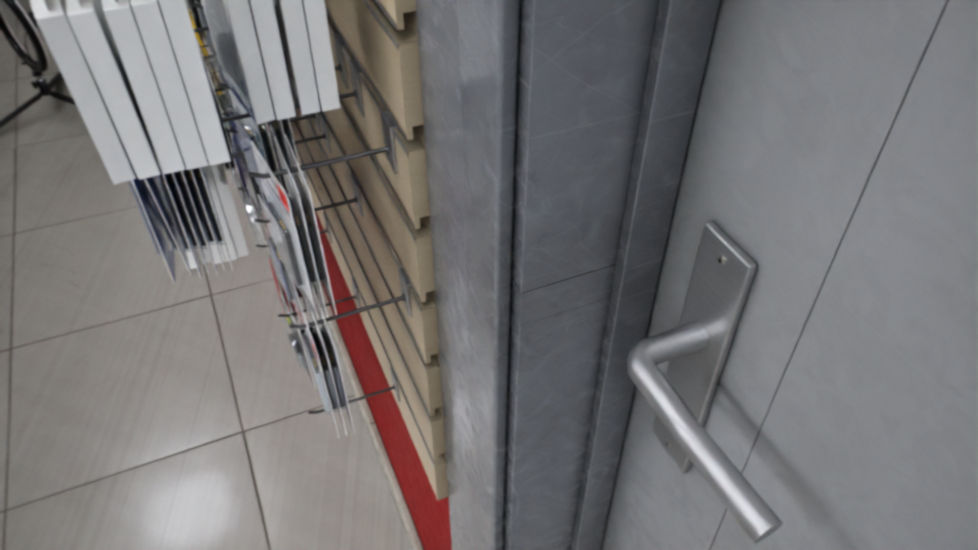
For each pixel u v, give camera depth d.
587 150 0.420
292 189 0.594
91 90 0.455
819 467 0.410
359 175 0.797
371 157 0.712
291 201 0.630
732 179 0.410
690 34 0.383
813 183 0.355
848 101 0.324
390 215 0.700
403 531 1.480
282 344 1.826
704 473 0.400
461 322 0.614
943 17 0.275
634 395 0.600
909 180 0.306
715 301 0.447
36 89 2.669
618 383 0.576
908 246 0.316
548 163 0.415
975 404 0.308
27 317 1.888
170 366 1.777
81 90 0.452
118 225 2.144
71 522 1.496
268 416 1.675
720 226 0.432
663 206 0.462
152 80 0.464
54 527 1.489
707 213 0.440
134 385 1.736
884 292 0.334
